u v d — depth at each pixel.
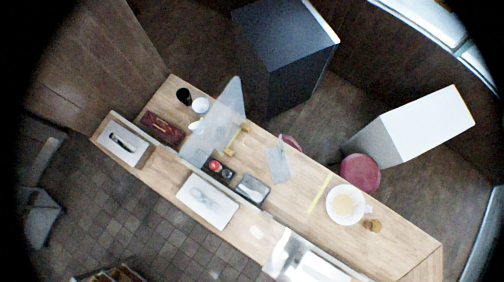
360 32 1.696
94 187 2.088
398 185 2.099
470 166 2.135
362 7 1.491
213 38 2.390
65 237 1.995
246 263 1.970
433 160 2.145
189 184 0.926
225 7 2.327
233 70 2.314
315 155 2.150
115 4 0.753
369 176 1.496
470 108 1.604
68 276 1.924
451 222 2.030
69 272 1.932
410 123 1.409
